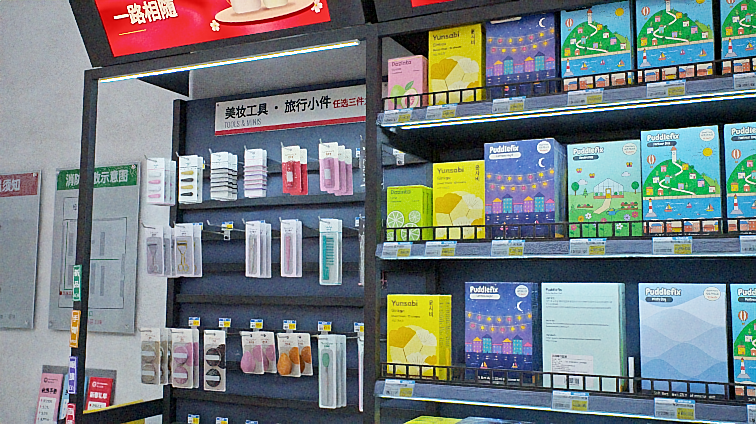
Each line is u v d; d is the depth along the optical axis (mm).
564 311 1487
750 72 1365
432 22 1644
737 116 1652
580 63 1522
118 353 2498
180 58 1951
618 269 1807
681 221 1392
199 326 2338
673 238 1385
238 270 2268
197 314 2345
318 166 2179
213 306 2321
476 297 1630
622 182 1548
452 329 1976
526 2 1554
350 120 2164
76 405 1996
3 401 2714
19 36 2859
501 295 1606
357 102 2160
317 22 1766
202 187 2383
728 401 1331
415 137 1864
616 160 1557
